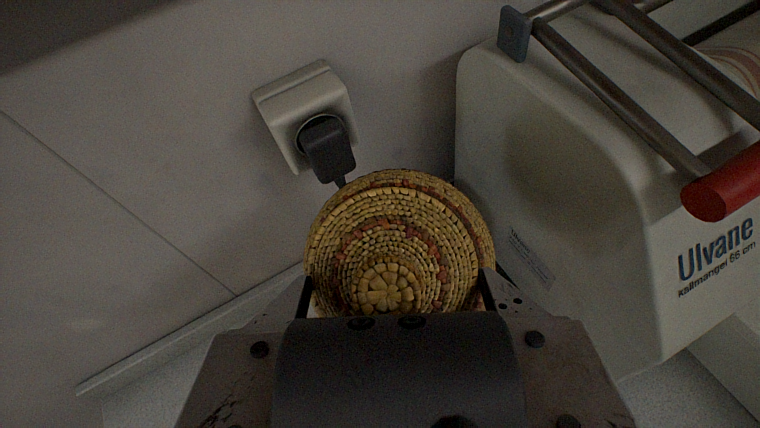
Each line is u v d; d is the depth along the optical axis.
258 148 0.361
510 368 0.103
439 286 0.178
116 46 0.249
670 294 0.278
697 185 0.219
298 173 0.343
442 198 0.208
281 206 0.434
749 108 0.241
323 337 0.113
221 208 0.392
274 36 0.294
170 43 0.263
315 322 0.121
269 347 0.135
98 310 0.411
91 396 0.490
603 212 0.278
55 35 0.230
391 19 0.332
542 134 0.297
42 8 0.219
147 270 0.404
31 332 0.387
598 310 0.349
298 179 0.416
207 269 0.449
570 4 0.288
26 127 0.257
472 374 0.103
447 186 0.223
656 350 0.302
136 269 0.395
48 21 0.224
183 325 0.506
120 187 0.321
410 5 0.332
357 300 0.149
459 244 0.191
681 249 0.267
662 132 0.236
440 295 0.179
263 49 0.297
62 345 0.422
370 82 0.370
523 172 0.348
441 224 0.191
